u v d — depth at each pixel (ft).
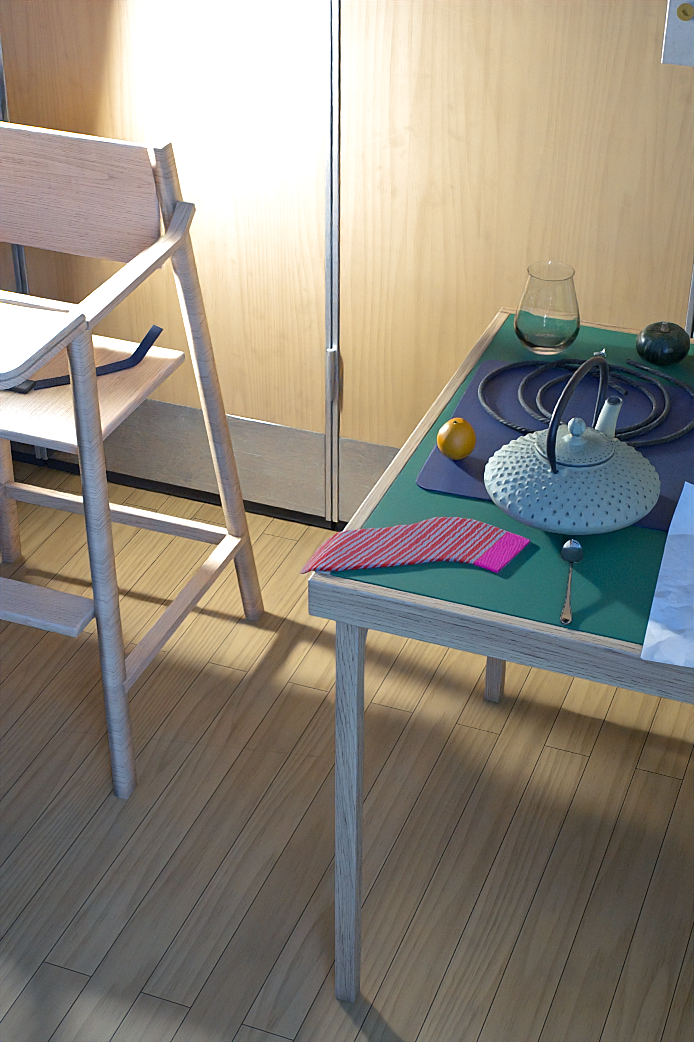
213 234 9.741
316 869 8.080
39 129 8.245
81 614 8.054
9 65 9.658
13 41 9.567
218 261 9.824
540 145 8.736
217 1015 7.333
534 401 7.258
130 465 10.870
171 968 7.555
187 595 8.921
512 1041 7.226
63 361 8.551
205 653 9.511
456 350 9.549
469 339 9.481
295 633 9.676
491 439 6.979
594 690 9.253
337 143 9.143
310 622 9.767
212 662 9.442
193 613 9.835
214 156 9.474
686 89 8.313
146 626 9.725
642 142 8.531
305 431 10.221
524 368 7.516
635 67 8.349
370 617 6.109
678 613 5.956
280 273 9.712
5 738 8.880
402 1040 7.225
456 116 8.823
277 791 8.544
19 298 7.647
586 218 8.851
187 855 8.155
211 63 9.183
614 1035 7.258
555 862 8.132
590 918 7.827
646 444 6.922
